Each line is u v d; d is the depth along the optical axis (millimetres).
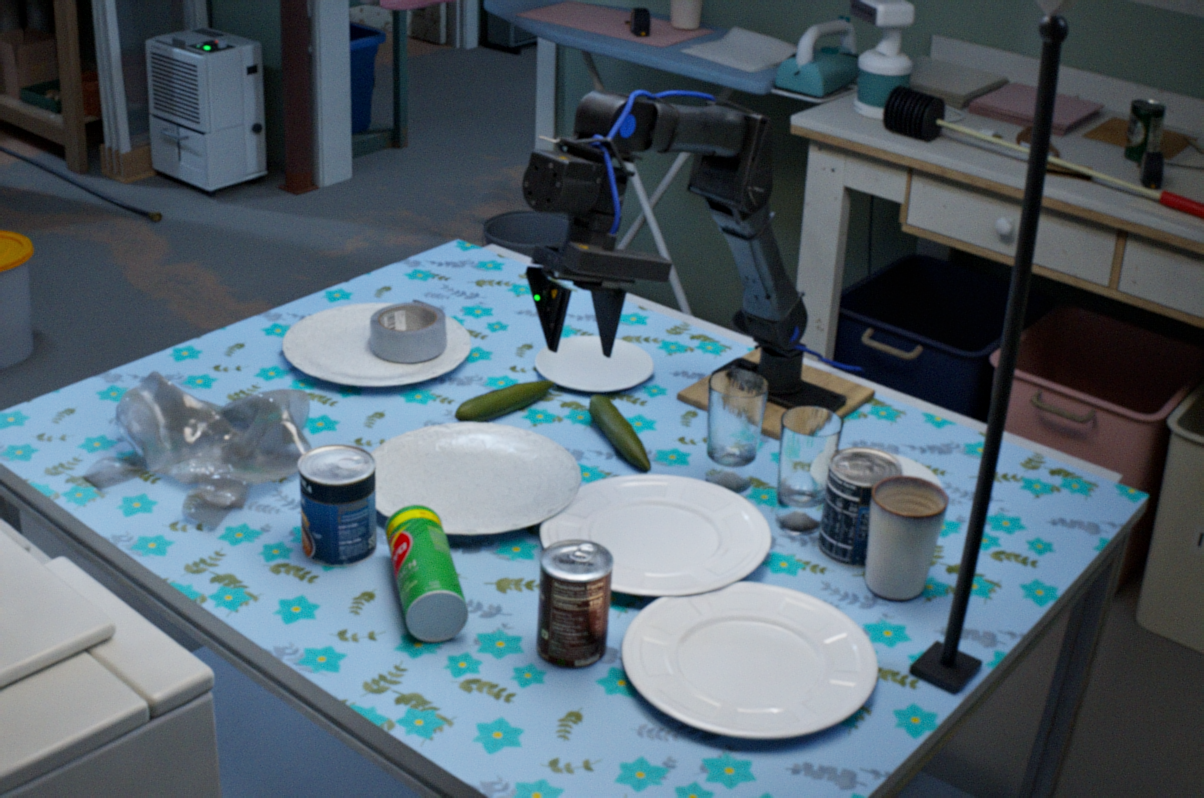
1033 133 1277
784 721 1423
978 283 3283
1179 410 2653
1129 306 3138
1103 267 2568
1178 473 2609
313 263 4599
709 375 2131
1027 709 2563
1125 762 2397
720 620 1595
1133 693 2572
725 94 3520
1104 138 2845
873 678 1469
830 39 3574
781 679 1497
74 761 1264
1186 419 2674
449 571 1615
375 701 1503
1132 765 2387
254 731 2272
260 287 4439
